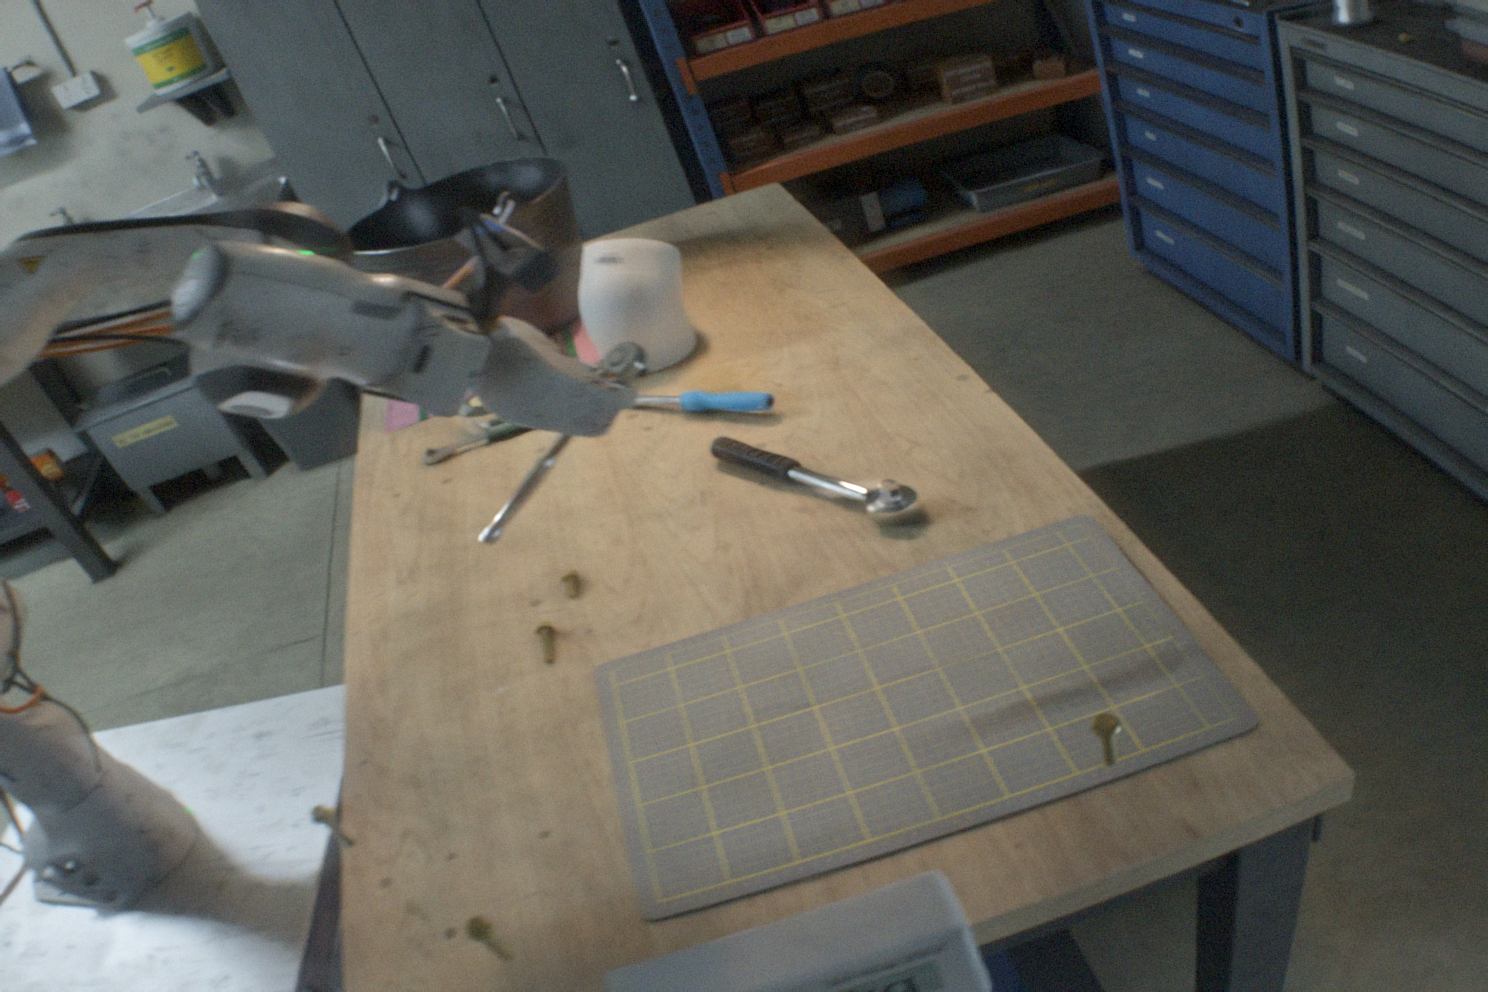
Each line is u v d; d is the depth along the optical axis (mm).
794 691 934
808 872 782
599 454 1327
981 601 964
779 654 974
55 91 2761
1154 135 2582
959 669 906
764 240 1728
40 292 757
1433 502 2026
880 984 611
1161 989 1419
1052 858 742
